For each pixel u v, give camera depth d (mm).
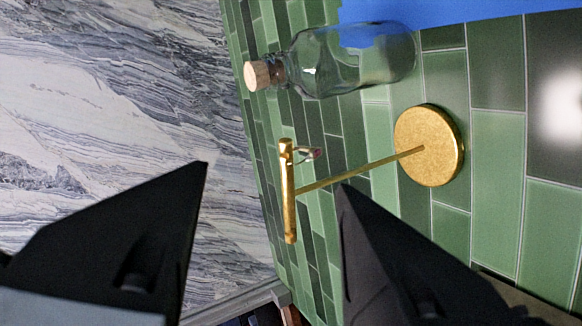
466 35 162
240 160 548
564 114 129
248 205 570
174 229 76
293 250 496
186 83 488
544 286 157
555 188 142
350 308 93
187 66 484
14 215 416
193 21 474
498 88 155
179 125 496
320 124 323
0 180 401
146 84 464
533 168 149
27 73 393
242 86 493
